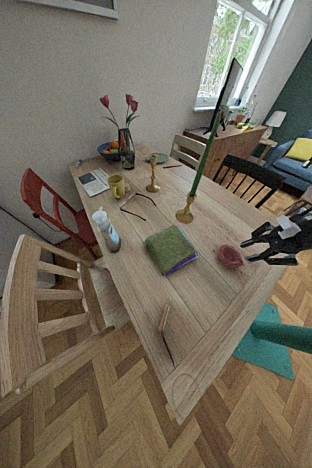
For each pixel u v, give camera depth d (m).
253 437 0.532
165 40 0.668
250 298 0.307
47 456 0.509
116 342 0.787
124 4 0.503
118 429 0.561
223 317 0.284
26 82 0.510
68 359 0.250
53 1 0.404
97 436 0.548
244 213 0.509
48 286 0.911
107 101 0.477
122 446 0.529
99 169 0.753
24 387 0.166
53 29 0.454
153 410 0.600
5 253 0.650
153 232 0.449
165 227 0.463
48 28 0.446
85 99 0.669
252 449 0.511
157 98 0.883
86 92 0.650
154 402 0.618
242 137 1.302
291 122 1.801
